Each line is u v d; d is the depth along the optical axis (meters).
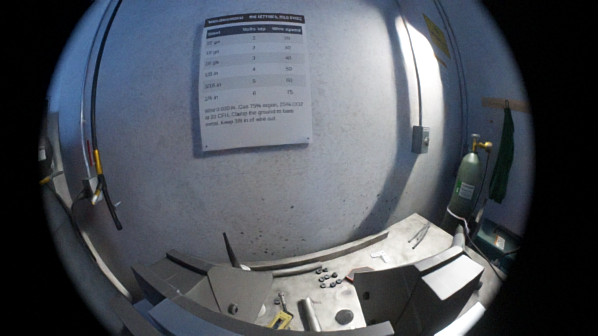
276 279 0.370
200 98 0.326
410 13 0.359
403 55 0.403
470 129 0.654
